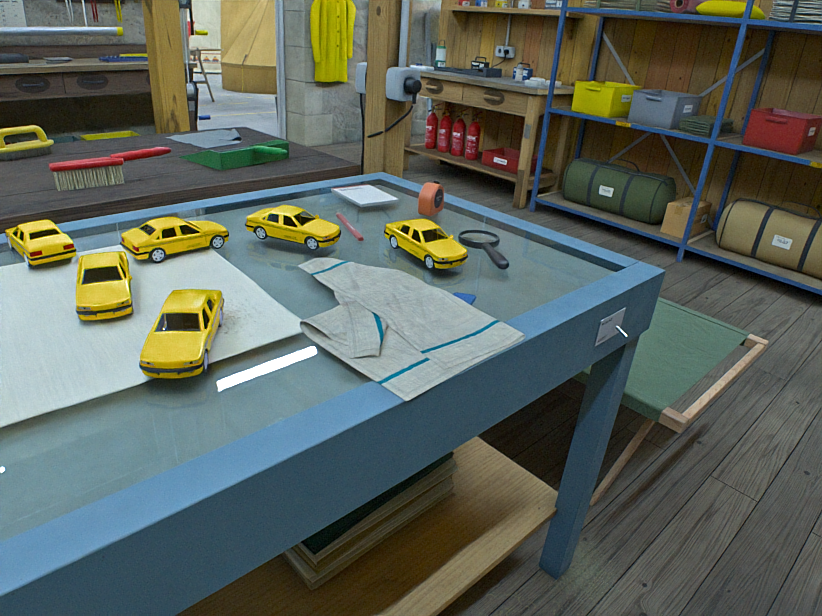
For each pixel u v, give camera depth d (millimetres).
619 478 1777
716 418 2094
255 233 1063
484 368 739
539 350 827
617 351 1116
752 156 3566
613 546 1533
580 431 1240
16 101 4042
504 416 833
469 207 1344
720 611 1361
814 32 2945
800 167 3378
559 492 1337
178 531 489
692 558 1507
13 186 1287
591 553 1508
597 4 3564
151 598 497
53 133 4296
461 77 4408
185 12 4605
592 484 1306
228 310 807
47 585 418
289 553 1140
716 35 3518
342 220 1180
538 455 1854
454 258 977
